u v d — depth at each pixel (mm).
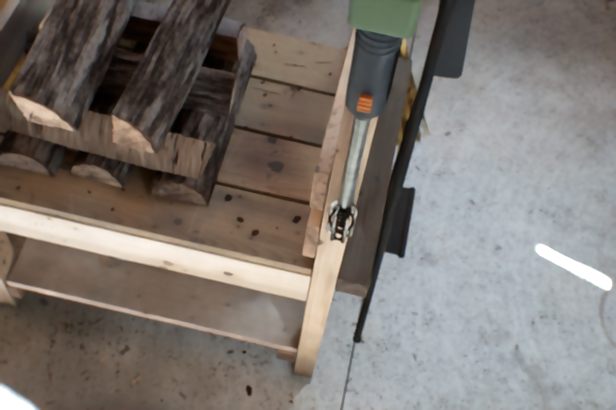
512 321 1600
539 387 1525
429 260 1661
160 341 1500
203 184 1148
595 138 1902
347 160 824
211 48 1247
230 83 1178
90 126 1109
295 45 1371
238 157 1223
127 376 1455
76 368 1454
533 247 1706
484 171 1811
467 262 1668
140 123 1037
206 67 1177
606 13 2164
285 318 1429
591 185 1819
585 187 1814
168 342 1500
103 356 1472
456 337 1567
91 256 1460
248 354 1503
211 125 1194
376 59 661
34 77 1038
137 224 1138
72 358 1464
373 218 1179
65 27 1095
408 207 1353
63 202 1146
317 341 1329
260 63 1339
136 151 1114
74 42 1094
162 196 1169
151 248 1170
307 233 1030
